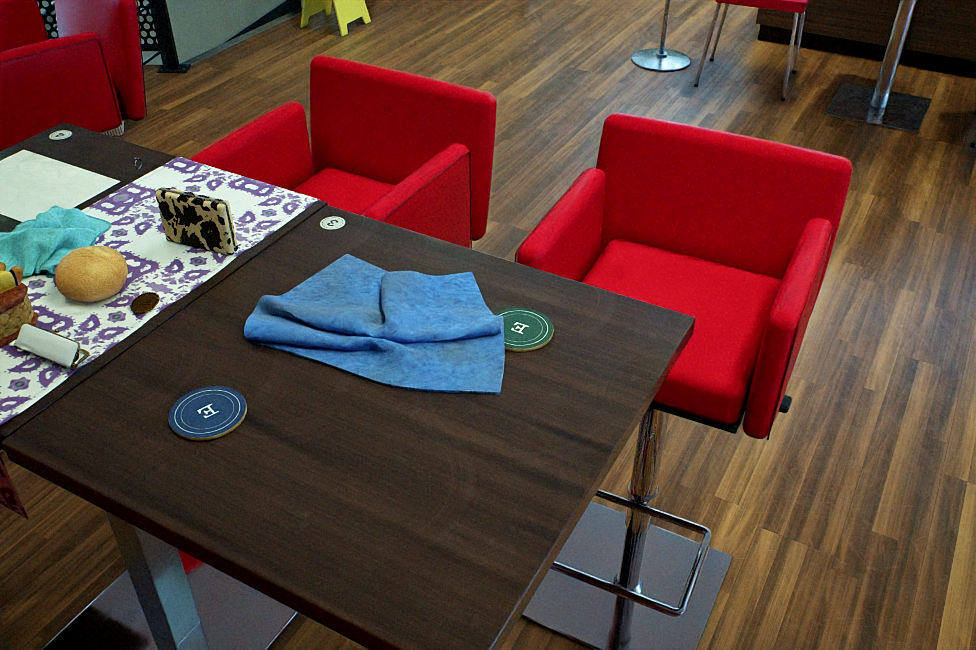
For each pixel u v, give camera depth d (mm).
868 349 2901
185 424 1109
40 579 2202
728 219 1716
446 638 881
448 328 1242
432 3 5549
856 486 2440
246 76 4653
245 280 1362
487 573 942
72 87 2295
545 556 959
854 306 3084
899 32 4094
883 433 2599
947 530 2321
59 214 1450
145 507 1012
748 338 1565
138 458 1072
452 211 1826
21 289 1244
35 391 1164
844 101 4380
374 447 1086
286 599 937
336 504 1016
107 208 1529
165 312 1299
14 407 1140
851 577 2207
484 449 1083
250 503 1017
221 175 1619
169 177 1614
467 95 1855
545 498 1023
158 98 4437
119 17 2319
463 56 4868
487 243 3397
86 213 1516
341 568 947
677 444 2565
